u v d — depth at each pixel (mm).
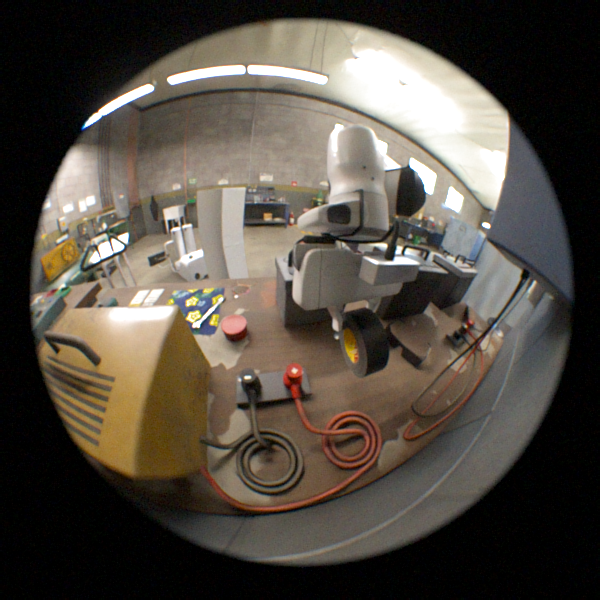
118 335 117
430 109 1697
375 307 248
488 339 415
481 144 1657
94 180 1079
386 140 3912
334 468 162
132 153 1961
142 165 2528
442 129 2273
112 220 2138
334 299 200
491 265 1304
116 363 90
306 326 438
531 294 210
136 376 92
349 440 205
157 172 2925
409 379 310
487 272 1383
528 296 225
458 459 66
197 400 185
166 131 2216
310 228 186
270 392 266
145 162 2521
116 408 58
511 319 973
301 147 3826
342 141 151
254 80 1824
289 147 3760
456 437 120
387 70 1000
